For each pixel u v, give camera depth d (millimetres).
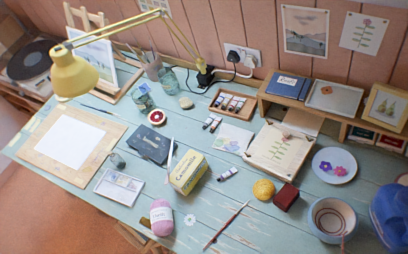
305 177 1158
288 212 1104
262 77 1381
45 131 1523
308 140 1187
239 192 1178
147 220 1191
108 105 1544
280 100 1169
